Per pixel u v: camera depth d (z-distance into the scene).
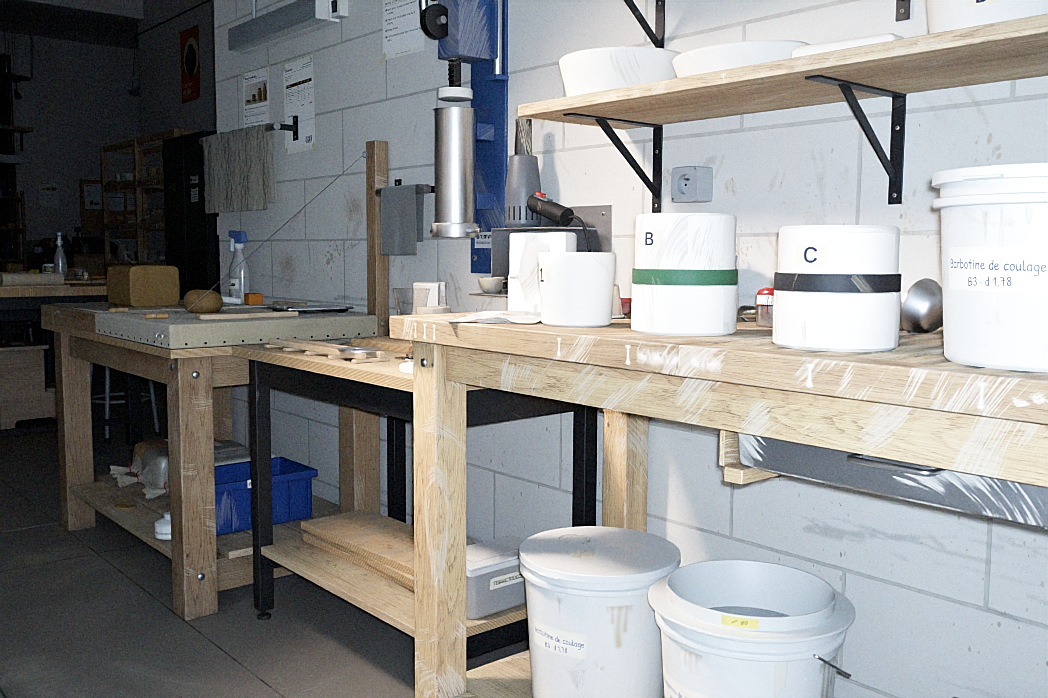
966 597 1.552
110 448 4.669
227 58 3.553
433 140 2.596
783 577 1.567
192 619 2.513
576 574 1.586
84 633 2.417
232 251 3.615
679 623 1.382
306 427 3.244
